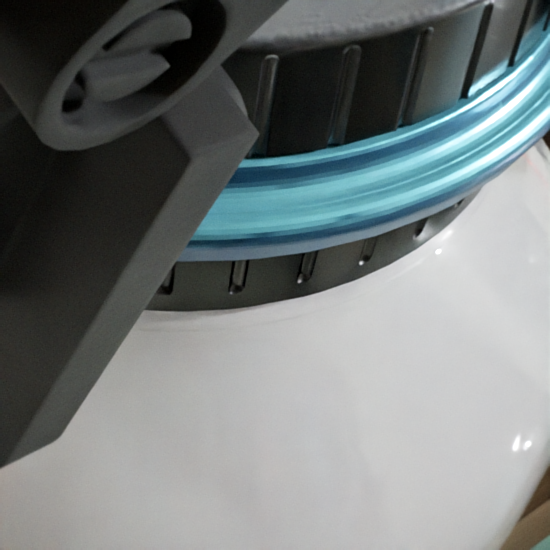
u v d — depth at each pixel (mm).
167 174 75
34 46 63
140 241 79
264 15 70
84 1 61
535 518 608
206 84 77
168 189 75
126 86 69
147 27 65
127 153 77
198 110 75
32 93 64
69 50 62
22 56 63
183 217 80
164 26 66
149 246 80
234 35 70
